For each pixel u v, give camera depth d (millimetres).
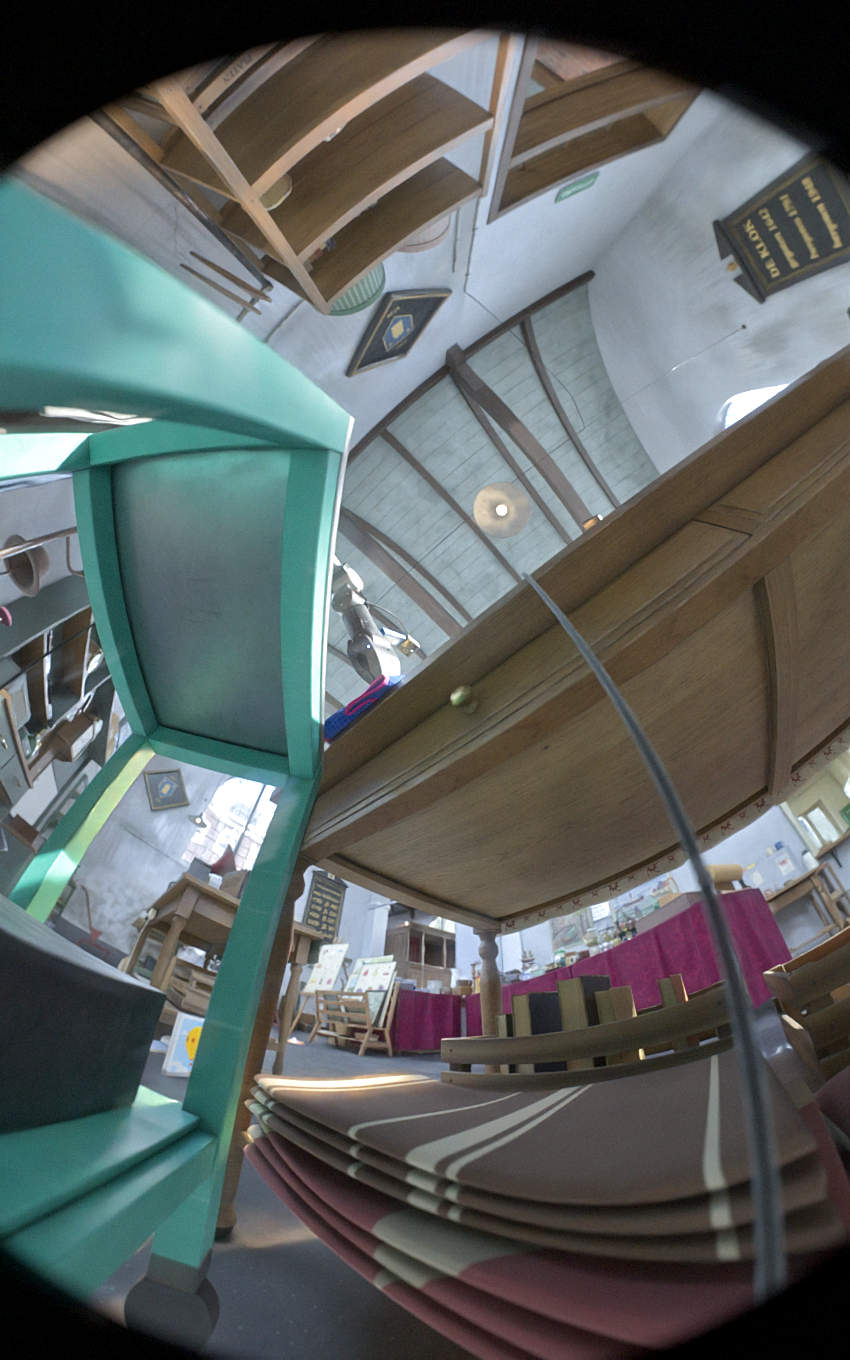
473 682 455
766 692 319
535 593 376
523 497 1741
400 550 5540
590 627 329
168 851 4258
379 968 2962
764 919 1107
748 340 1049
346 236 407
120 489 230
